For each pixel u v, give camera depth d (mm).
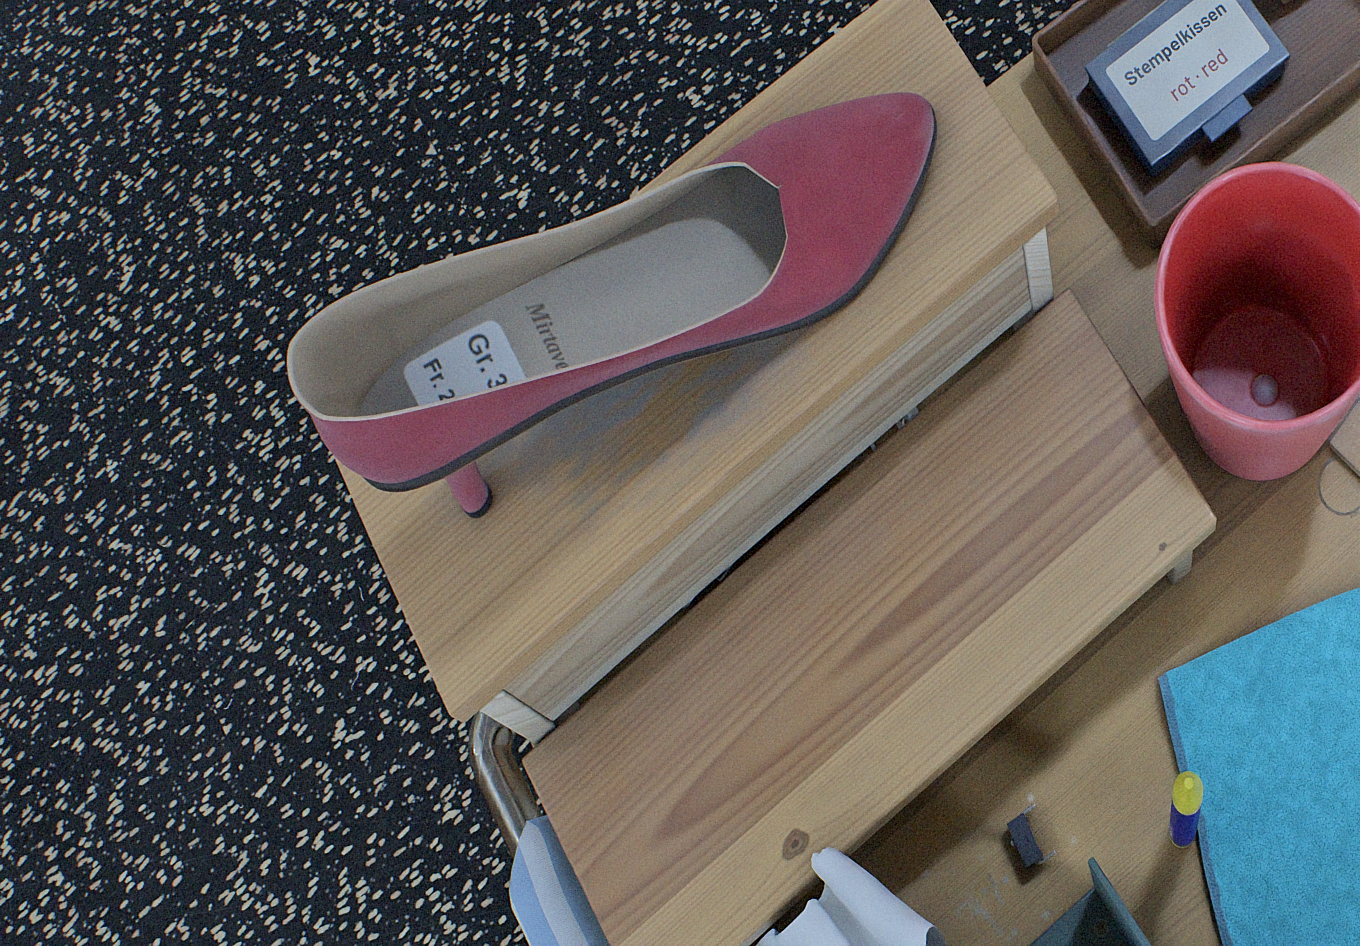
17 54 1683
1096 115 729
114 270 1612
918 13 601
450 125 1646
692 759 598
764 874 588
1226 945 639
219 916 1444
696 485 556
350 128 1648
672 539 562
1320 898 639
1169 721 660
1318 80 733
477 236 1614
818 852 590
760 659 608
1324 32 739
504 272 512
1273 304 697
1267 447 617
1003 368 635
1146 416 630
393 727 1487
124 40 1683
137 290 1606
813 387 564
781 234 571
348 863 1456
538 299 523
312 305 1597
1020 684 604
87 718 1492
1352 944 632
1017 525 619
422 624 545
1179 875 650
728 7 1675
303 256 1612
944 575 615
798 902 648
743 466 561
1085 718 665
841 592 614
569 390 509
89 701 1496
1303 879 643
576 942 723
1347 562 681
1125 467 625
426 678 1499
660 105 1647
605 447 560
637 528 552
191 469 1555
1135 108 713
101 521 1542
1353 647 667
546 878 731
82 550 1535
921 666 606
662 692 605
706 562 599
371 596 1519
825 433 591
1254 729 660
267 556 1531
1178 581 679
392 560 550
